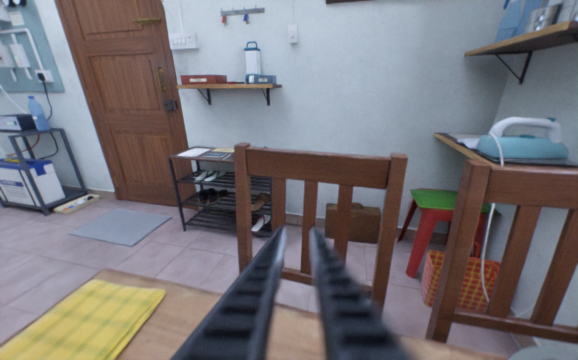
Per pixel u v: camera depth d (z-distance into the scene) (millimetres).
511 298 483
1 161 2002
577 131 811
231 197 1782
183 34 1495
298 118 1541
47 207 1996
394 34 1248
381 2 1212
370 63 1324
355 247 1582
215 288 1264
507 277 473
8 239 1688
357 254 1516
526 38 767
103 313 322
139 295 348
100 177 2219
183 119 1768
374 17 1243
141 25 1585
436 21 1185
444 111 1320
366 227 1573
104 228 1804
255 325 68
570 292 788
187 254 1525
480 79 1226
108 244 1627
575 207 416
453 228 478
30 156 2278
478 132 1315
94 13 1637
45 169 1992
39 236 1720
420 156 1438
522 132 1065
